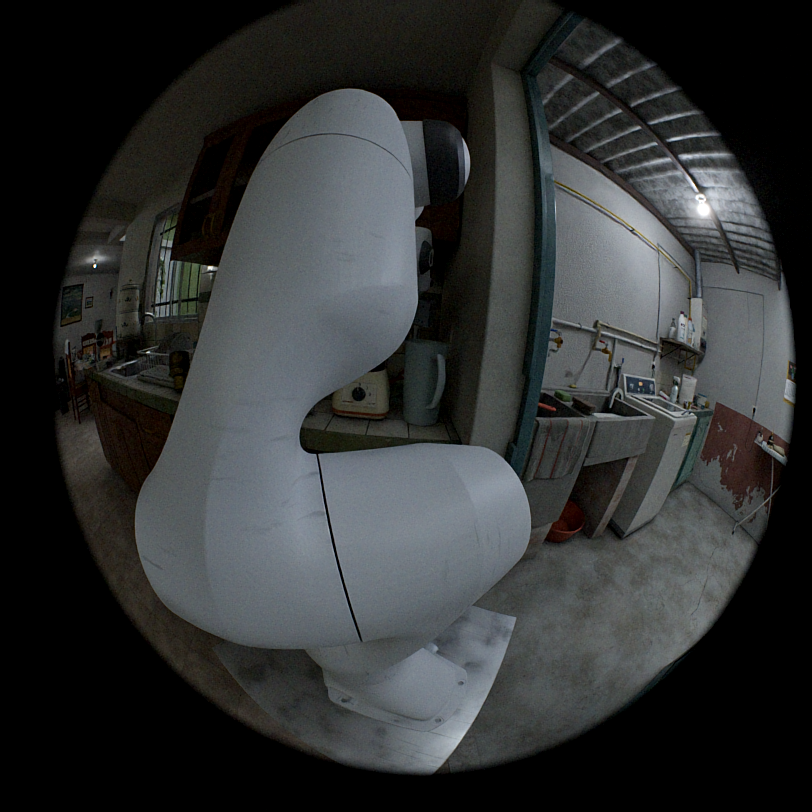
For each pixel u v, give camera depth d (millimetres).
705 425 1249
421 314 712
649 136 439
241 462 56
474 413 548
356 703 100
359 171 77
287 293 65
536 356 492
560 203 1171
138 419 522
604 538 1135
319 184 69
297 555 64
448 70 487
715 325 1182
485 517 102
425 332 1136
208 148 490
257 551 55
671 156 403
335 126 72
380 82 574
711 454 1137
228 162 552
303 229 67
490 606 825
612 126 594
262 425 62
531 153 415
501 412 552
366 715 89
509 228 461
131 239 671
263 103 505
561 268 1270
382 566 75
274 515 64
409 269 101
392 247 89
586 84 380
